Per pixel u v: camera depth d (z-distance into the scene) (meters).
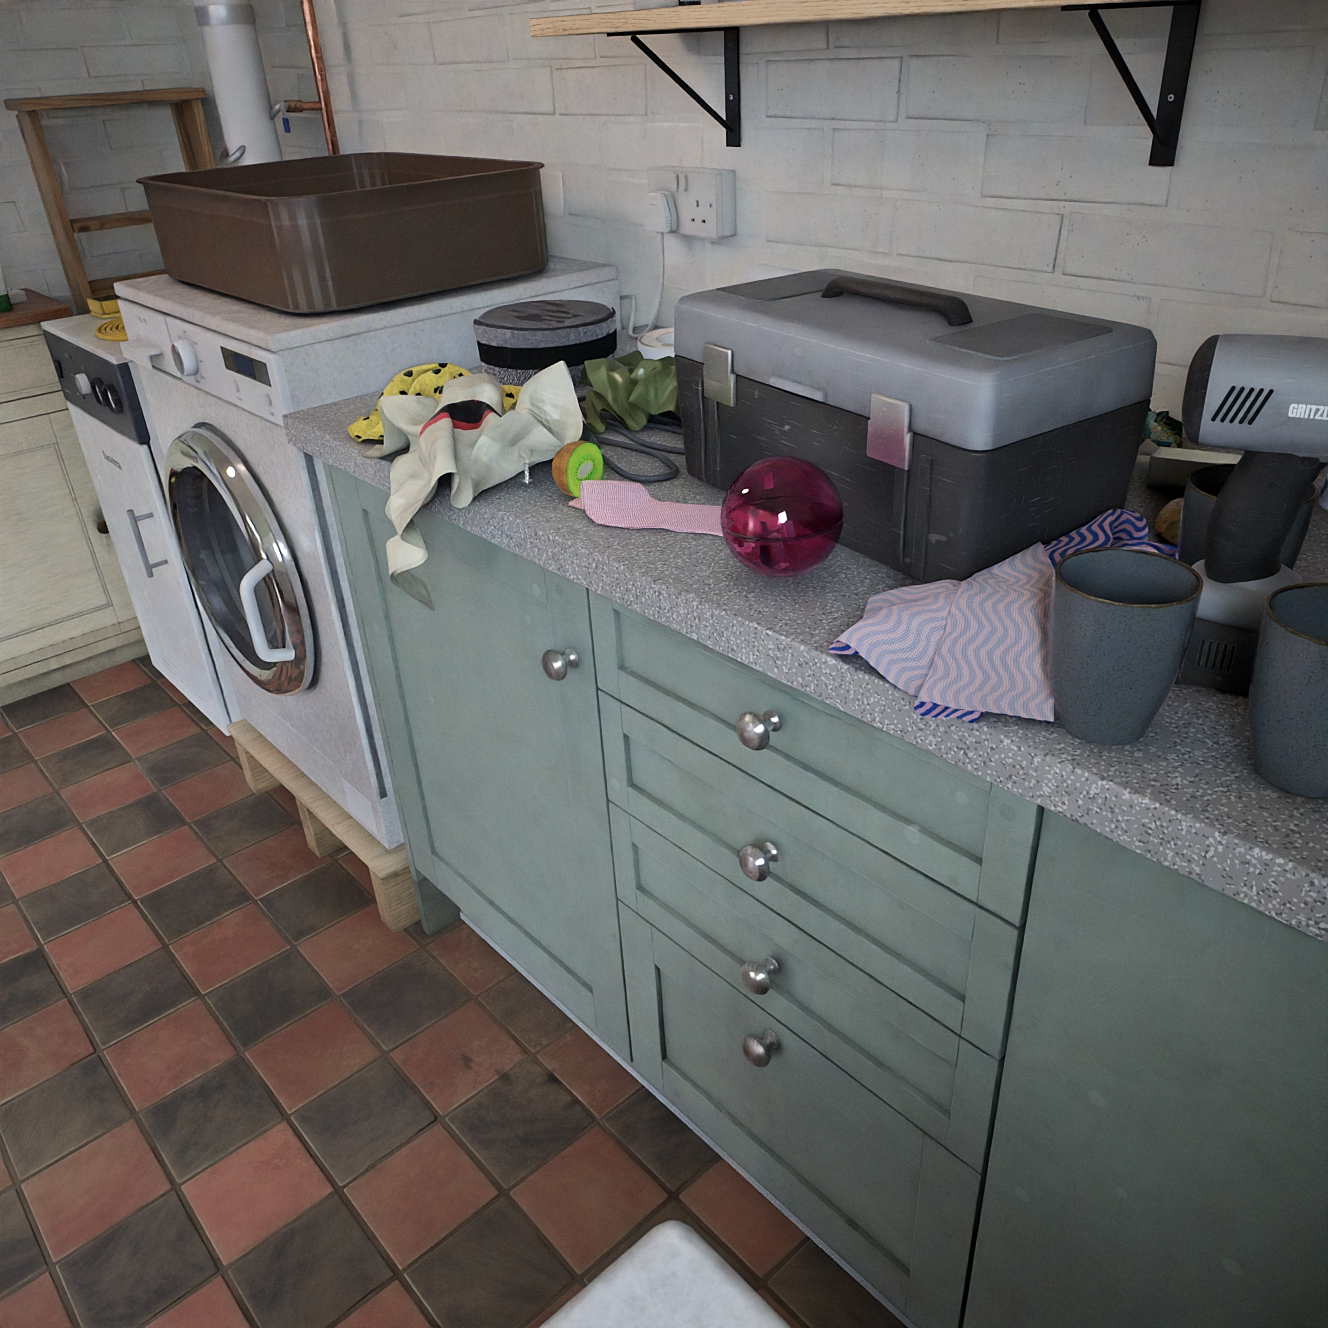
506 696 1.309
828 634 0.816
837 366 0.877
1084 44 1.096
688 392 1.066
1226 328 1.093
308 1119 1.544
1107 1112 0.801
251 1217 1.417
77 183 2.571
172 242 1.670
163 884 2.001
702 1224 1.384
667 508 1.040
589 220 1.758
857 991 0.981
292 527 1.566
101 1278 1.355
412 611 1.424
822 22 1.306
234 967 1.810
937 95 1.231
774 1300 1.295
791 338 0.914
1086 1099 0.813
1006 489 0.816
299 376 1.416
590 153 1.696
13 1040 1.695
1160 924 0.703
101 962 1.833
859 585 0.886
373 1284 1.333
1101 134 1.116
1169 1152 0.770
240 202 1.435
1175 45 1.028
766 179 1.458
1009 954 0.817
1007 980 0.829
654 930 1.230
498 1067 1.607
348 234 1.420
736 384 0.995
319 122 2.277
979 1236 0.979
